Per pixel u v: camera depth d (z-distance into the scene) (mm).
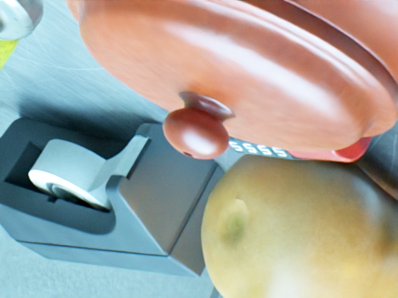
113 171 411
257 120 147
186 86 146
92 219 455
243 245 314
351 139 146
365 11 129
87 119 468
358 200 310
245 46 129
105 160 464
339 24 129
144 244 417
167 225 412
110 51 149
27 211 485
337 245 302
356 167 327
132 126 440
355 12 129
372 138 308
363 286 310
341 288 304
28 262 615
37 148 522
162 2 133
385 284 321
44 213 477
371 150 321
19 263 610
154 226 408
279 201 308
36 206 484
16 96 488
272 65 130
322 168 314
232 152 407
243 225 318
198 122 145
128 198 400
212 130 145
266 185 314
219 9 130
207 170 429
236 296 322
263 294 308
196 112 146
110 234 433
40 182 486
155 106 387
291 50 130
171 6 132
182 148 147
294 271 302
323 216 304
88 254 476
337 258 301
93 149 490
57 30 343
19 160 515
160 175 411
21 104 502
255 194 316
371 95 137
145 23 135
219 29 130
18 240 527
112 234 432
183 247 418
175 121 146
